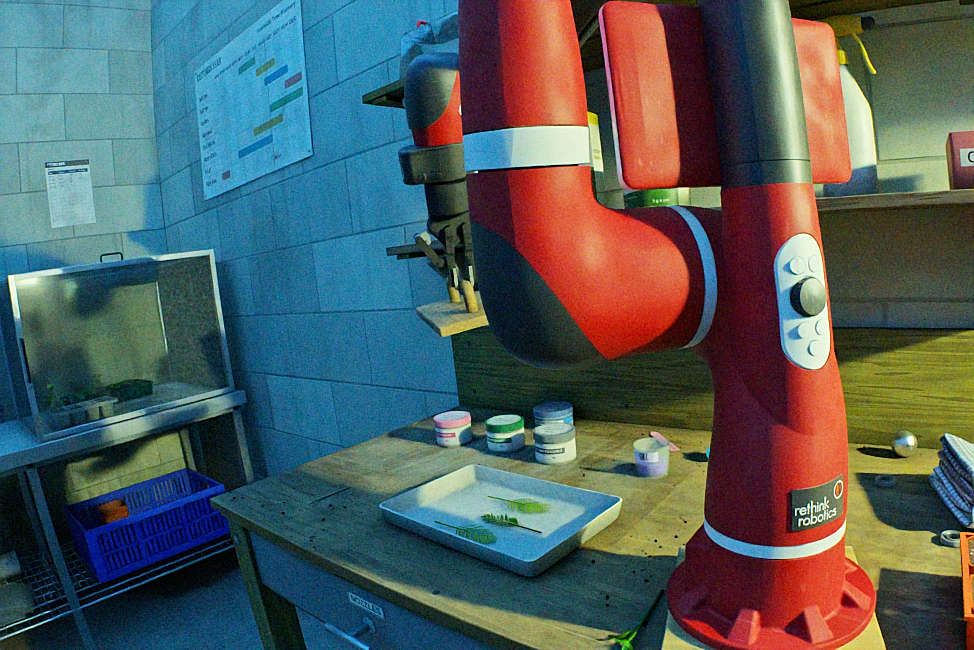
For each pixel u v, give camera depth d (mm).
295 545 815
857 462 853
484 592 653
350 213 1698
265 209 1999
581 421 1272
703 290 492
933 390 831
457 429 1185
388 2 1450
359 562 748
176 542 2136
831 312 944
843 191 764
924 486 728
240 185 2090
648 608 583
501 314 496
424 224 1515
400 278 1610
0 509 2043
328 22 1617
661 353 1142
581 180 468
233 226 2175
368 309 1723
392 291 1641
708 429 1106
